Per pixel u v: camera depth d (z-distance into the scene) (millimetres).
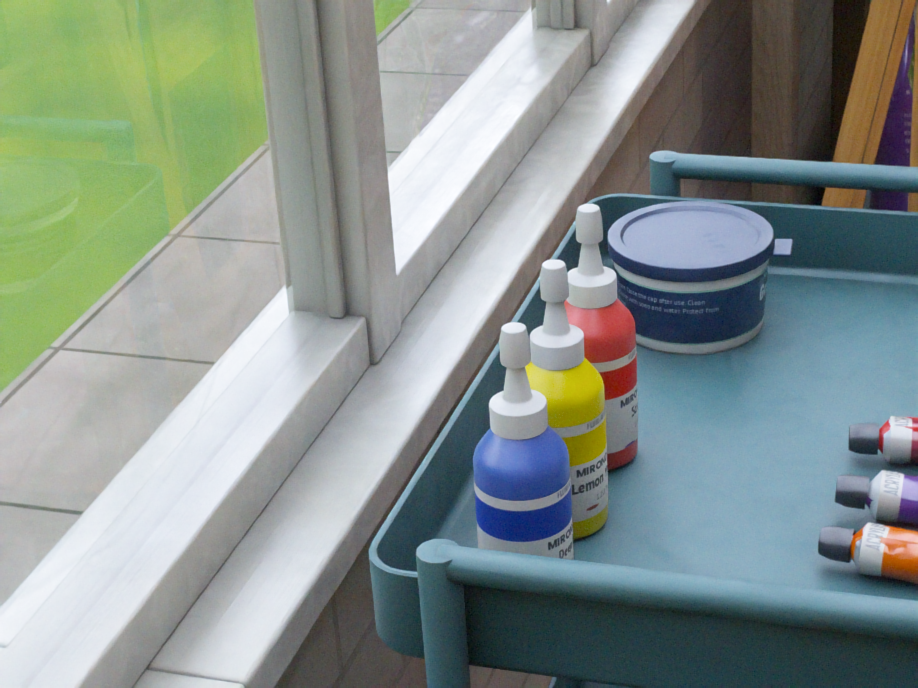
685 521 1084
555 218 1605
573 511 1061
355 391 1350
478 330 1425
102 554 1110
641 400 1210
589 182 1706
